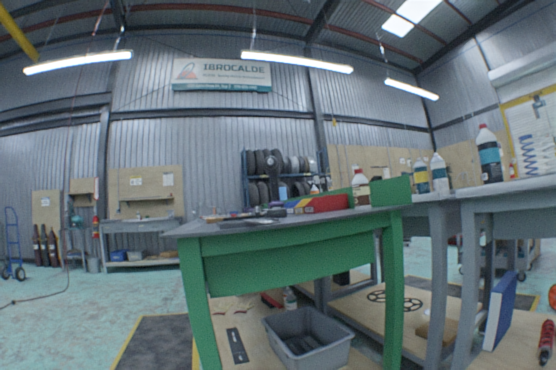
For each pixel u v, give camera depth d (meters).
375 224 0.641
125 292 2.210
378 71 6.919
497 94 4.251
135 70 4.203
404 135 6.891
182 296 2.242
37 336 0.814
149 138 4.220
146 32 4.343
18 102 2.869
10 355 0.464
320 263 0.617
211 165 4.615
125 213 3.789
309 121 5.599
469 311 0.538
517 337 0.514
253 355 0.917
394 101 6.970
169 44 4.545
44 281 2.019
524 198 0.404
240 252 0.498
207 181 4.544
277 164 0.804
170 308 1.883
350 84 6.310
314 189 1.797
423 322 0.959
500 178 0.536
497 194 0.466
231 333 1.138
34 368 0.506
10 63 2.655
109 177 3.741
